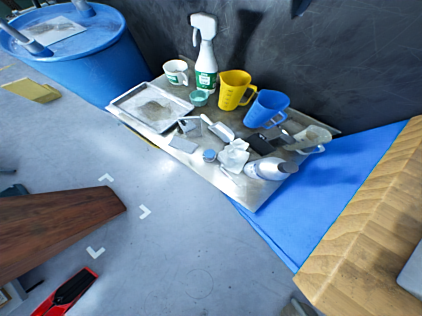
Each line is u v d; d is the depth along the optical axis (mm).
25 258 505
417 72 238
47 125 1529
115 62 492
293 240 242
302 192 339
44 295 982
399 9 198
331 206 245
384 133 308
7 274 582
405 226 179
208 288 986
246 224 1137
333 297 154
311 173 382
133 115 505
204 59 389
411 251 169
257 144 414
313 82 357
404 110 294
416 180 201
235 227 1129
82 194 926
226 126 457
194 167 431
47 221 642
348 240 179
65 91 1717
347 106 357
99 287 995
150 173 1309
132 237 1111
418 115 287
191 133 433
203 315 933
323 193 286
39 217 631
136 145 1423
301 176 406
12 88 1349
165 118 498
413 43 216
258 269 1023
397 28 213
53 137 1470
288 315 890
